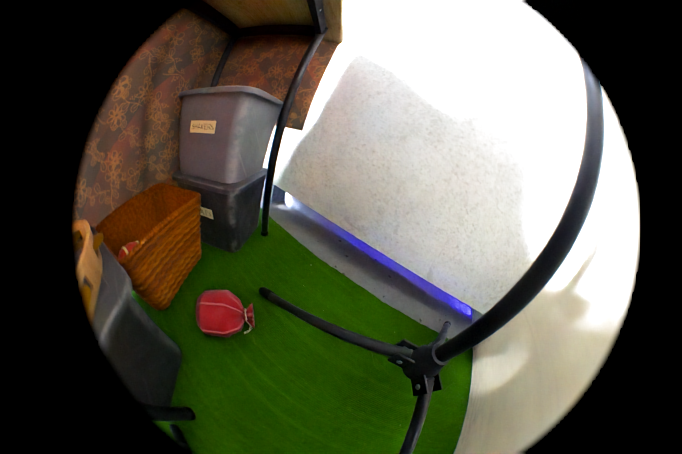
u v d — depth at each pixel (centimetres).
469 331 11.5
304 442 7.9
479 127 24.6
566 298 11.5
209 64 16.8
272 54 25.8
